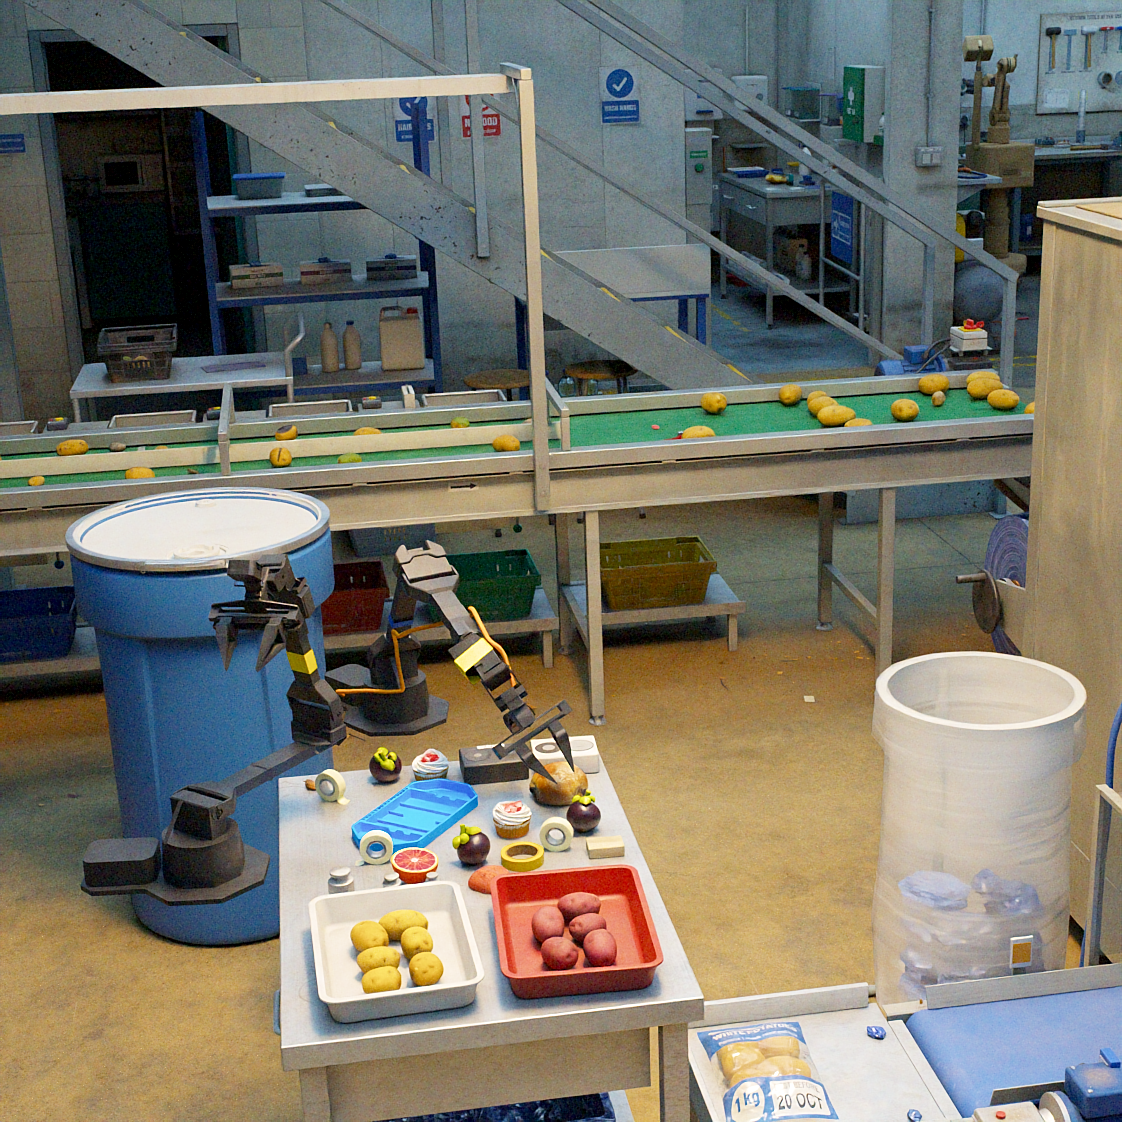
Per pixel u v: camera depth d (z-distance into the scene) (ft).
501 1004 8.306
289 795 10.551
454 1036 8.154
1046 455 13.024
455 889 9.044
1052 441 12.898
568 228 31.522
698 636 20.116
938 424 17.340
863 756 16.879
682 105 31.174
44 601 19.255
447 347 31.834
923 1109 9.438
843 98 35.936
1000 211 39.896
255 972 13.509
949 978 11.702
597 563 17.266
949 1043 9.927
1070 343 12.457
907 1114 9.367
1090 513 12.367
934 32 31.493
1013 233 42.195
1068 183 44.369
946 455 17.632
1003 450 17.715
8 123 27.012
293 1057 8.052
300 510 14.071
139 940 14.027
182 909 13.766
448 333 31.758
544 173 31.152
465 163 30.878
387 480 16.597
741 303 40.650
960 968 11.491
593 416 18.845
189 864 9.376
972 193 33.063
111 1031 12.801
